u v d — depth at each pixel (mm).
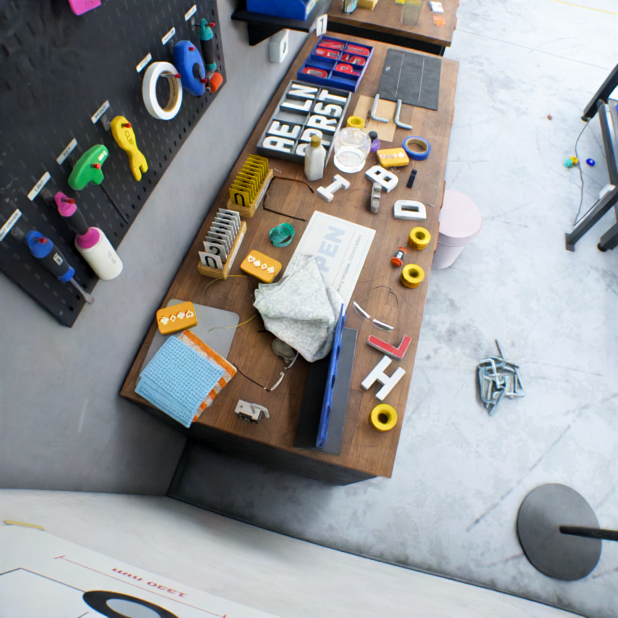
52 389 731
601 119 2768
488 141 2837
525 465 1805
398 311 1112
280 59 1384
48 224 599
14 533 447
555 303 2230
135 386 996
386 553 1609
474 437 1859
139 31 667
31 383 669
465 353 2057
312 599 609
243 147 1423
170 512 1129
